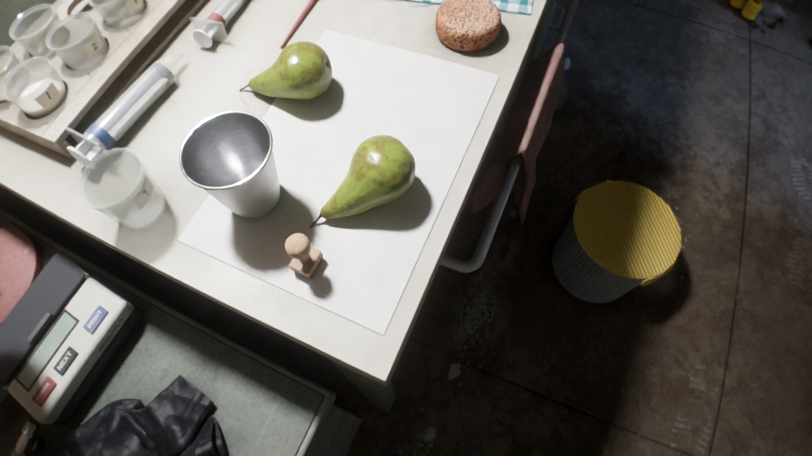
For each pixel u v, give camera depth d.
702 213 1.322
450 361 1.199
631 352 1.161
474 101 0.459
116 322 0.498
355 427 0.964
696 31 1.675
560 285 1.266
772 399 1.056
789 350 1.106
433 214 0.404
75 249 0.850
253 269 0.395
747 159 1.396
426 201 0.411
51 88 0.454
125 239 0.423
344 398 1.180
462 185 0.416
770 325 1.145
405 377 1.191
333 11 0.545
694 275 1.237
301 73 0.432
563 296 1.251
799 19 1.678
